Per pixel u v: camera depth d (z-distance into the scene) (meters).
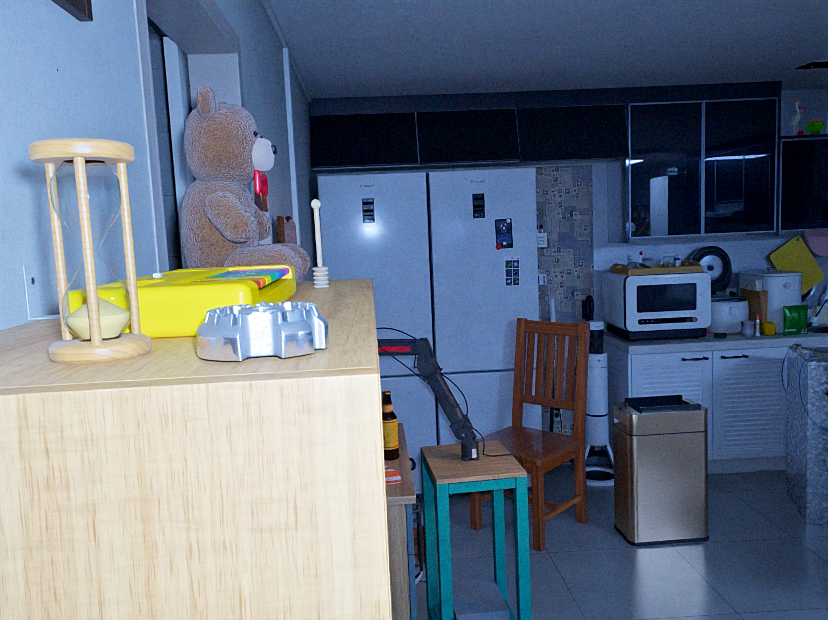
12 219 0.635
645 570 3.160
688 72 3.885
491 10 2.601
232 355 0.372
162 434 0.330
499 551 2.671
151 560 0.336
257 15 2.236
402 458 2.367
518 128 4.171
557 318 4.685
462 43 3.044
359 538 0.341
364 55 3.175
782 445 4.260
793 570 3.117
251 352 0.382
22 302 0.645
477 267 3.927
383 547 0.342
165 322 0.481
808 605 2.839
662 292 4.588
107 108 0.883
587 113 4.202
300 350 0.380
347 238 3.868
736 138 4.283
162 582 0.338
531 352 3.834
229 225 0.807
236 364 0.374
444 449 2.582
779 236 4.712
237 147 0.837
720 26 2.981
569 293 4.671
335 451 0.336
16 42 0.661
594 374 4.188
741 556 3.258
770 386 4.215
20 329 0.577
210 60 1.812
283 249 0.828
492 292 3.947
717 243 4.692
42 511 0.331
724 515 3.706
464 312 3.950
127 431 0.329
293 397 0.332
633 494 3.374
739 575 3.089
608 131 4.195
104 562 0.335
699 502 3.401
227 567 0.339
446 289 3.930
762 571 3.117
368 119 4.128
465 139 4.123
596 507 3.870
